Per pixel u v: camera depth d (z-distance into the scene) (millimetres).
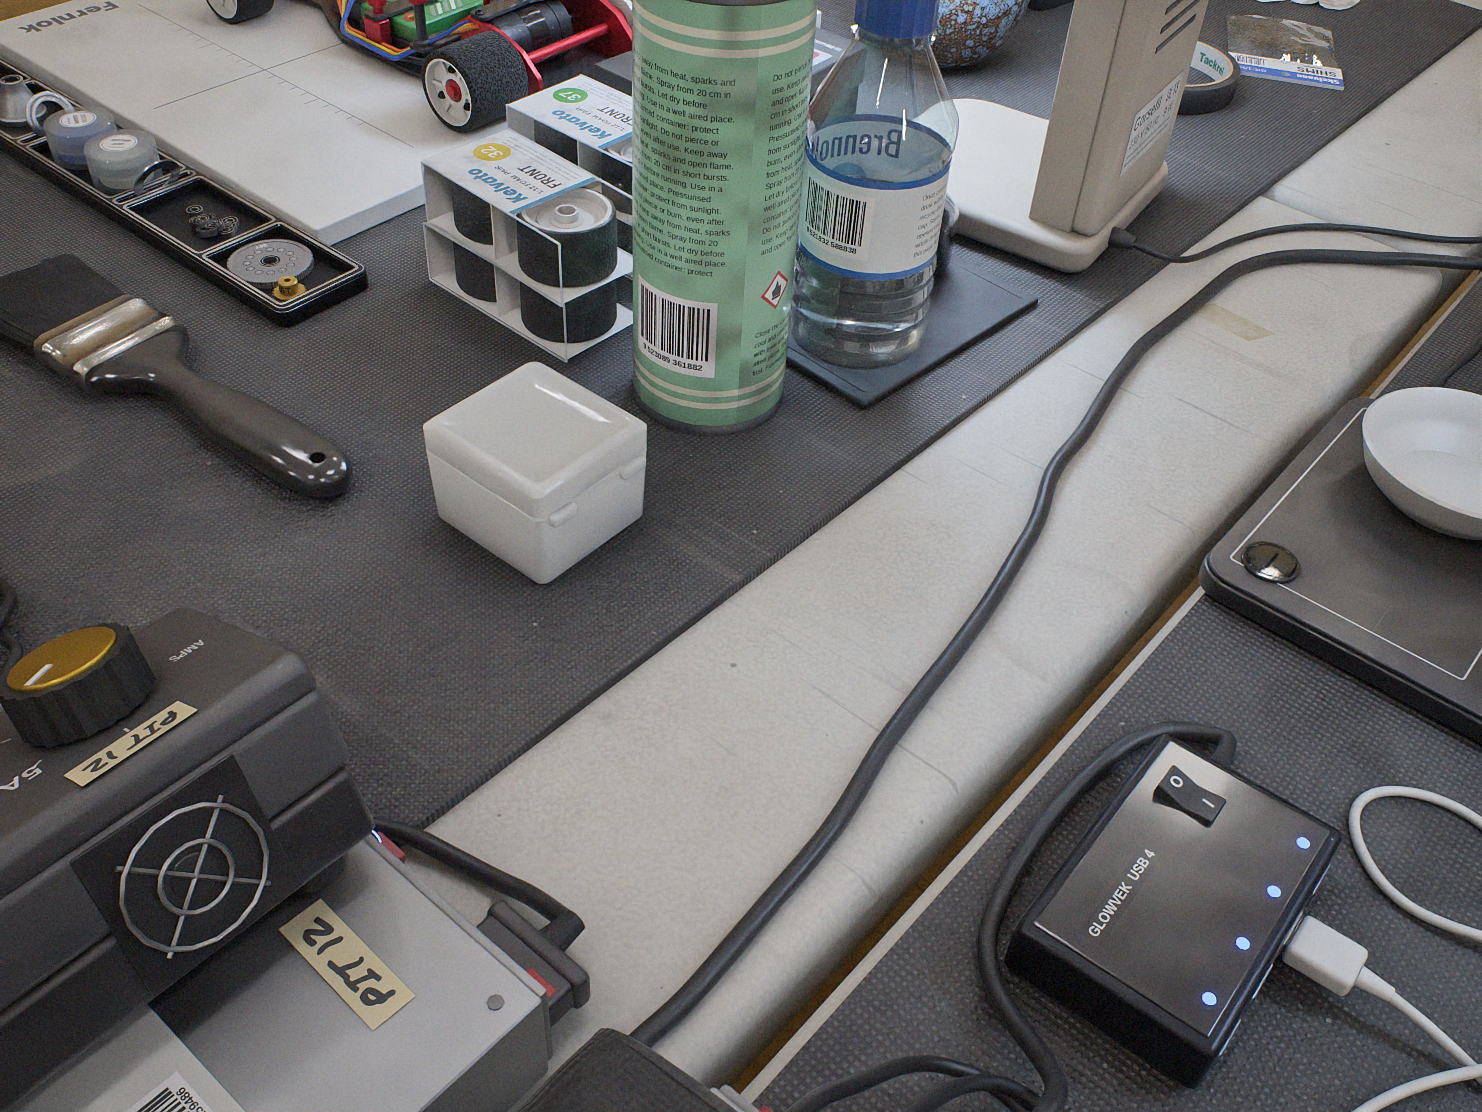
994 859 428
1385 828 444
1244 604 506
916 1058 350
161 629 367
